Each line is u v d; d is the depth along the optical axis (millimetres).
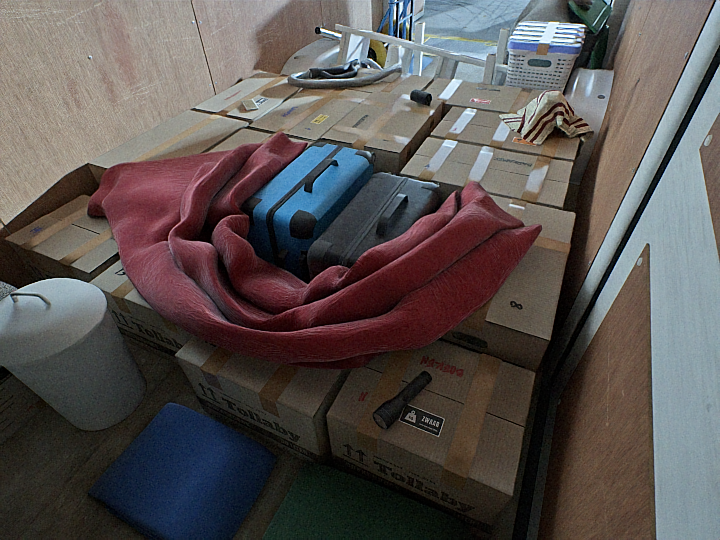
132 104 1752
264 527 1023
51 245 1399
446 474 864
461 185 1455
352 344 916
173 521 950
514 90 2063
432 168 1540
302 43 2670
